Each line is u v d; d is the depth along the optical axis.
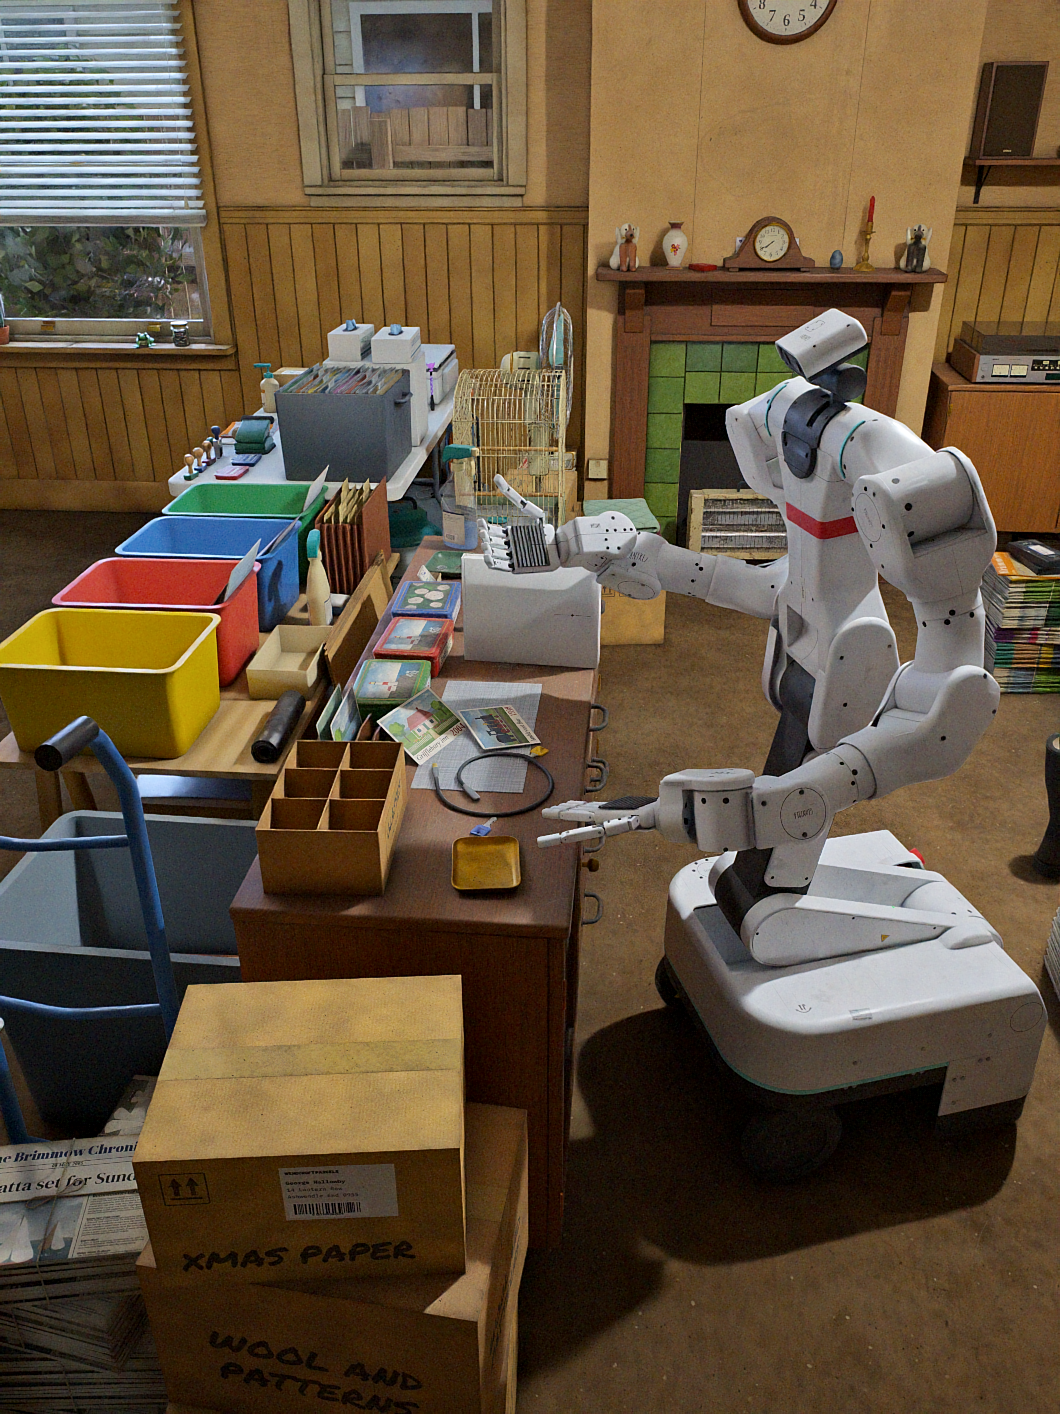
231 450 3.749
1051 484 4.621
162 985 1.548
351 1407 1.349
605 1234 1.964
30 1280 1.438
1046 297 4.754
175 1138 1.203
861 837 2.367
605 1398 1.713
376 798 1.659
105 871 2.360
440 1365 1.279
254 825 2.272
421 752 1.865
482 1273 1.282
